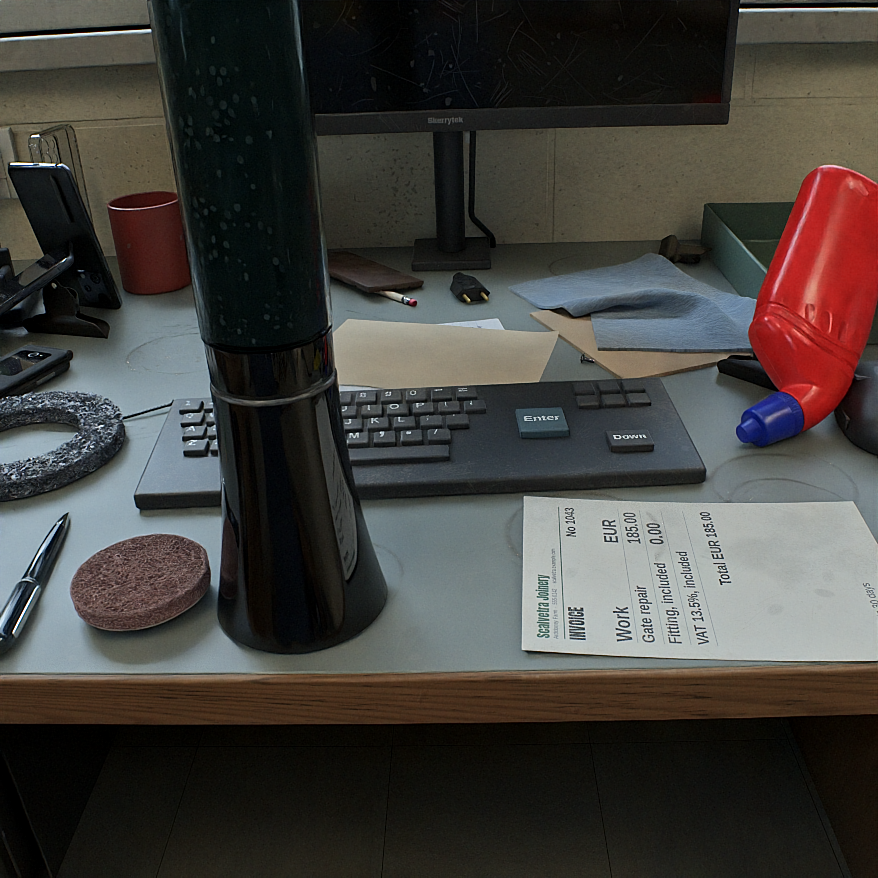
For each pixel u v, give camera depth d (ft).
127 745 4.555
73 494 2.034
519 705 1.502
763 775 4.254
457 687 1.486
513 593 1.671
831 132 3.430
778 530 1.811
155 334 2.896
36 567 1.733
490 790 4.244
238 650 1.556
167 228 3.160
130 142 3.497
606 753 4.415
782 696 1.485
